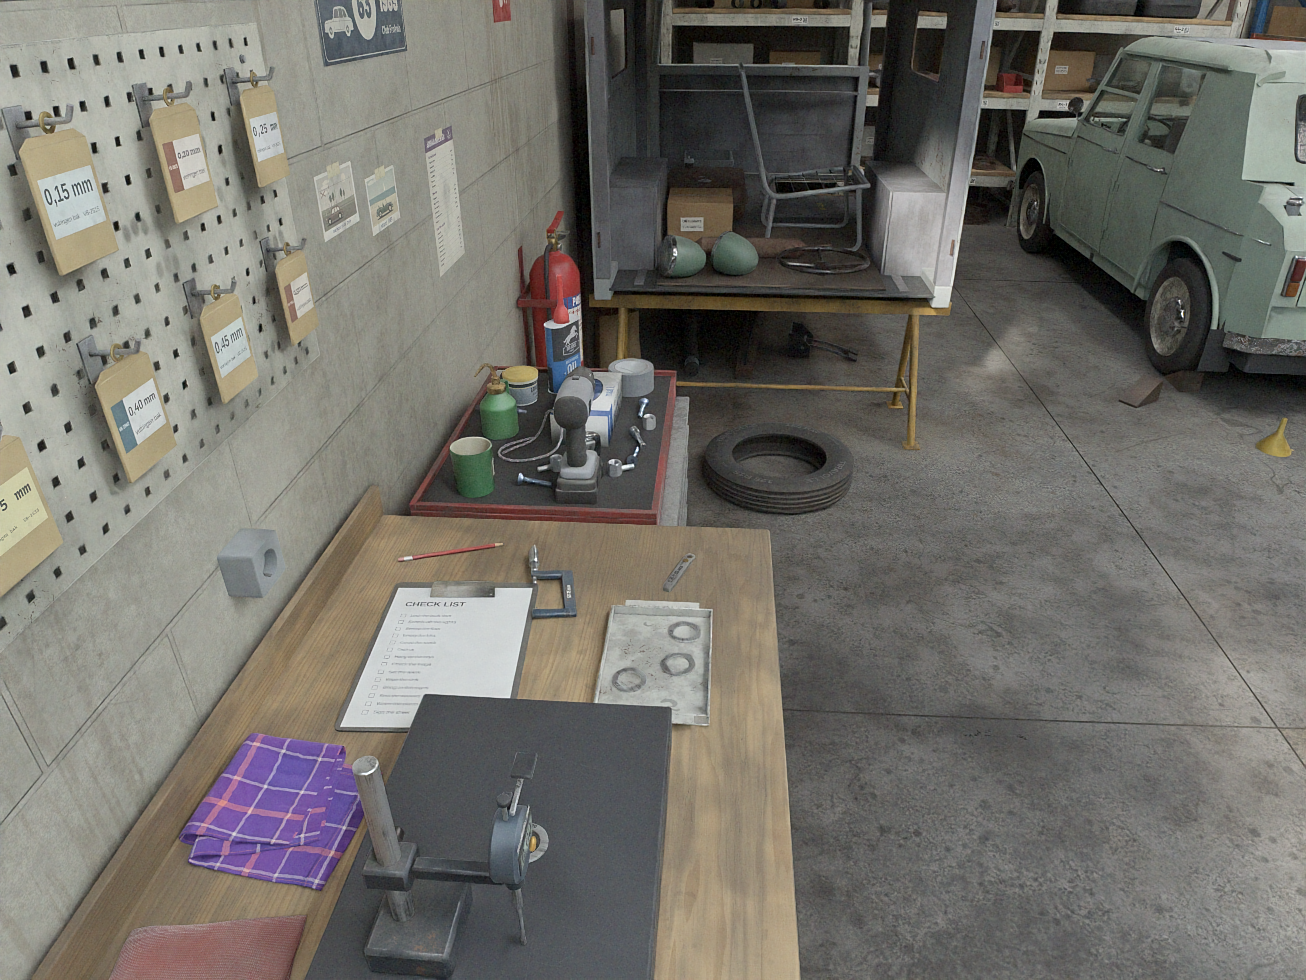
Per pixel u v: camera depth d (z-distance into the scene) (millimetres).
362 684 1163
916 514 3255
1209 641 2606
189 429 994
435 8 1833
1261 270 3703
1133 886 1885
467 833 865
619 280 3628
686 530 1501
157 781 981
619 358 3742
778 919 870
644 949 758
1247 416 4004
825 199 4986
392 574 1391
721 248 3551
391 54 1603
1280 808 2058
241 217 1084
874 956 1758
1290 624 2671
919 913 1841
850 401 4142
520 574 1390
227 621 1125
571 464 1600
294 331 1169
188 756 978
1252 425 3920
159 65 904
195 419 1005
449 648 1228
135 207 880
